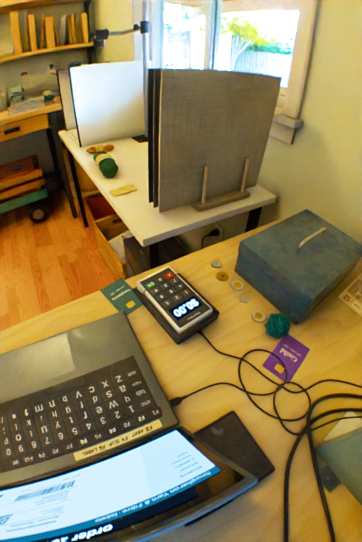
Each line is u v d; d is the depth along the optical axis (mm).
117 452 289
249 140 659
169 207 687
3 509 158
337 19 385
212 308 458
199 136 571
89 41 1553
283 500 256
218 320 470
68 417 321
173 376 393
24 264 1597
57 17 1313
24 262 1610
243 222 1069
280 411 350
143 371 381
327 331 452
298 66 544
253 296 511
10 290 1433
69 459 280
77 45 1392
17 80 1514
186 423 340
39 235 1819
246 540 219
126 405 342
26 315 1313
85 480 214
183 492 137
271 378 390
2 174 1645
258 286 509
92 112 1041
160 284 482
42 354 389
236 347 431
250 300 504
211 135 586
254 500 260
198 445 219
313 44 480
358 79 440
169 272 502
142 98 1115
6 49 1289
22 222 1945
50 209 2077
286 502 249
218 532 230
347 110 509
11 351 387
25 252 1682
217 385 383
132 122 1178
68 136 1280
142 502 138
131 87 1049
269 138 773
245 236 648
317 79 532
